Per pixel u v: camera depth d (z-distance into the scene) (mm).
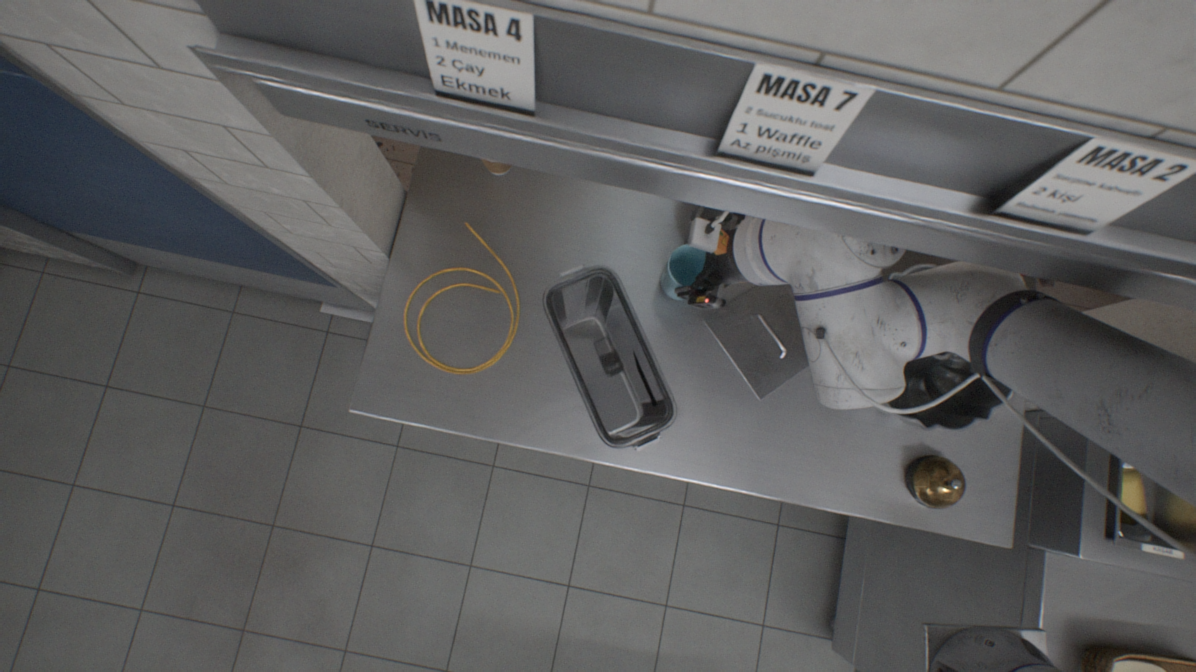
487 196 1086
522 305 1059
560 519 1955
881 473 1044
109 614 1849
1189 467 484
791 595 1953
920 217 457
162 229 1419
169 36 490
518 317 1051
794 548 1976
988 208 461
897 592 1545
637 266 1079
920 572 1469
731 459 1035
